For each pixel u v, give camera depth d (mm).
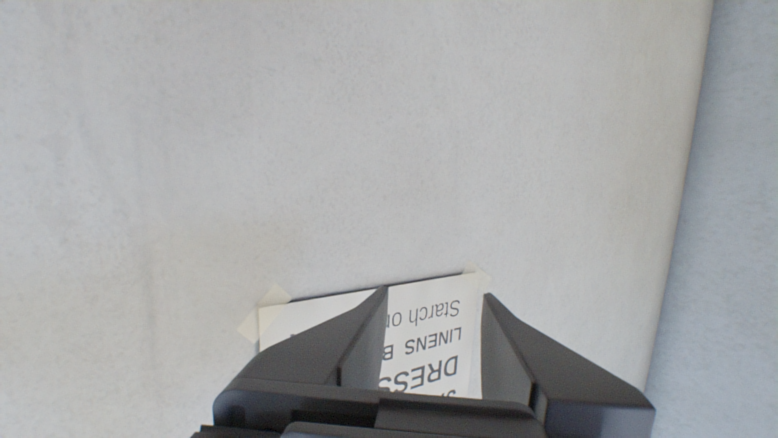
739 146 632
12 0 209
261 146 298
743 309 654
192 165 275
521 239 479
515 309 501
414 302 404
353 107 331
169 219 275
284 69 295
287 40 292
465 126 398
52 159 234
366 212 358
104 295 263
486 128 414
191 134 271
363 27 321
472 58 386
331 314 355
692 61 626
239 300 313
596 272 588
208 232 290
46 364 252
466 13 372
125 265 266
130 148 254
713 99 649
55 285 247
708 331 694
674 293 726
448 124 387
